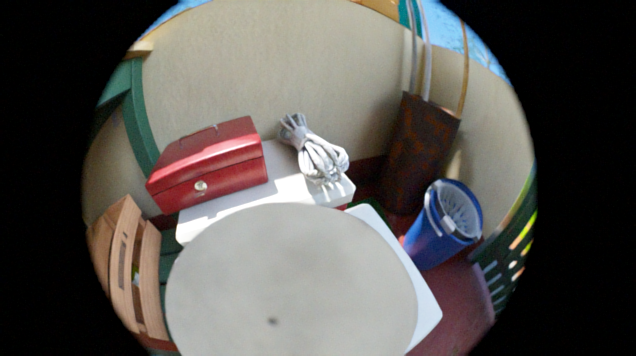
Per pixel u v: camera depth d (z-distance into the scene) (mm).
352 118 516
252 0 116
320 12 205
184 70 200
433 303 121
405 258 183
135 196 312
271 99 375
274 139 427
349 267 67
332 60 343
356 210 249
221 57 232
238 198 265
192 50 169
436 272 424
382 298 55
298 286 62
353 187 298
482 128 266
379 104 509
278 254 71
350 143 596
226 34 185
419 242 410
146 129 204
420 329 97
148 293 157
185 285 53
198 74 233
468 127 343
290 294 59
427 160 425
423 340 217
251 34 215
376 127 587
